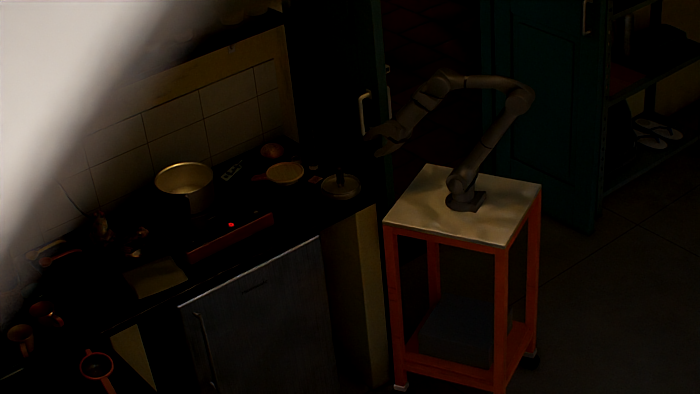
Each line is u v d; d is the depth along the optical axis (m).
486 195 3.263
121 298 2.921
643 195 4.581
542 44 4.056
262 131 3.517
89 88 0.083
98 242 3.107
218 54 3.277
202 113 3.328
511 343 3.564
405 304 4.104
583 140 4.126
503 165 4.571
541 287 4.125
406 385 3.617
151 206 3.179
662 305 3.976
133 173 3.261
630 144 4.431
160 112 3.224
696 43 4.528
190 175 3.230
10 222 0.083
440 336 3.477
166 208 3.140
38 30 0.088
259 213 3.108
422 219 3.184
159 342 3.262
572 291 4.090
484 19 4.276
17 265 0.085
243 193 3.201
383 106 3.270
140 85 0.086
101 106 0.084
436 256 3.625
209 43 3.009
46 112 0.084
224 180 3.267
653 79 4.289
